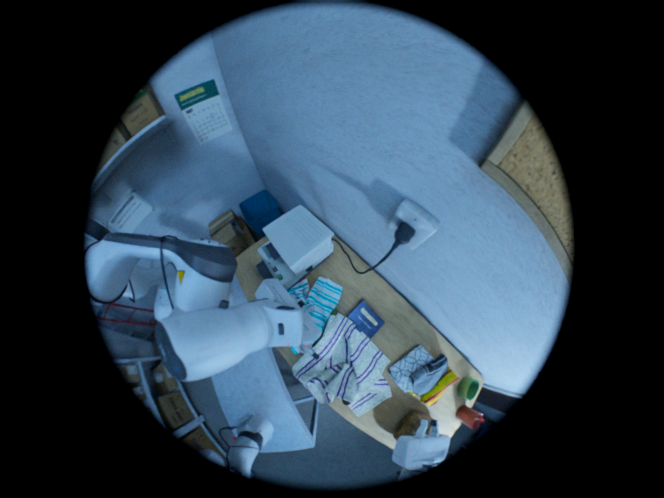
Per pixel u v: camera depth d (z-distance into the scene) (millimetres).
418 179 169
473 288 172
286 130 331
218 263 140
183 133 379
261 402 309
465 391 158
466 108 54
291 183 600
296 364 302
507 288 103
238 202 1115
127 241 55
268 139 462
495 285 125
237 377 360
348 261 493
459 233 158
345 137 217
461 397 165
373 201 285
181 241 116
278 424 251
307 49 88
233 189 984
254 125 462
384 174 215
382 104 123
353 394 221
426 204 185
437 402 186
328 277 460
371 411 212
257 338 135
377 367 287
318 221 392
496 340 134
